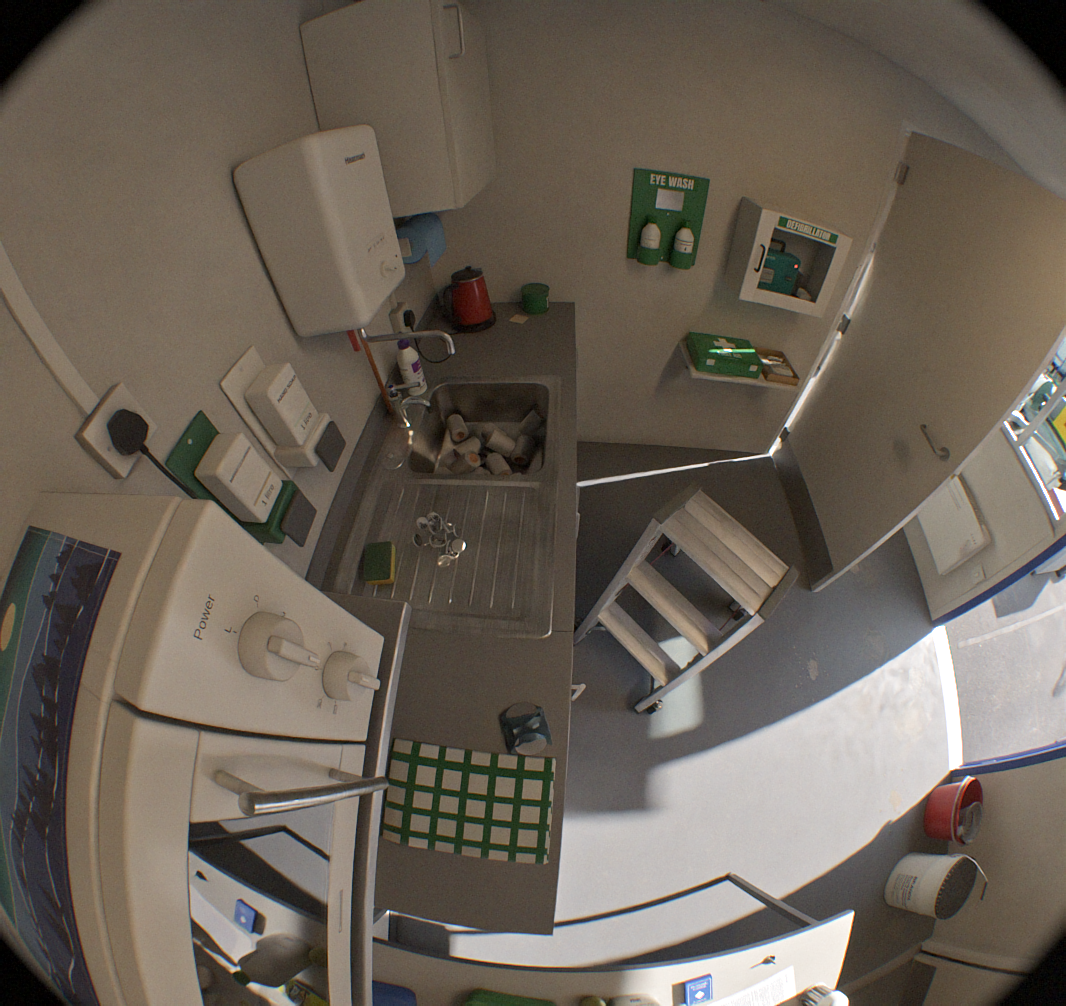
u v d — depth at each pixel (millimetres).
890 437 1089
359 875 235
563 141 905
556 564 833
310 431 652
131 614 116
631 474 2087
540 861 498
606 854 1094
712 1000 312
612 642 1595
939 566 1375
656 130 823
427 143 569
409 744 620
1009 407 496
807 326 1374
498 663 720
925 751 1047
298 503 588
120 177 159
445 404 1249
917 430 932
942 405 790
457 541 839
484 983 407
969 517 1164
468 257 1327
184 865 79
